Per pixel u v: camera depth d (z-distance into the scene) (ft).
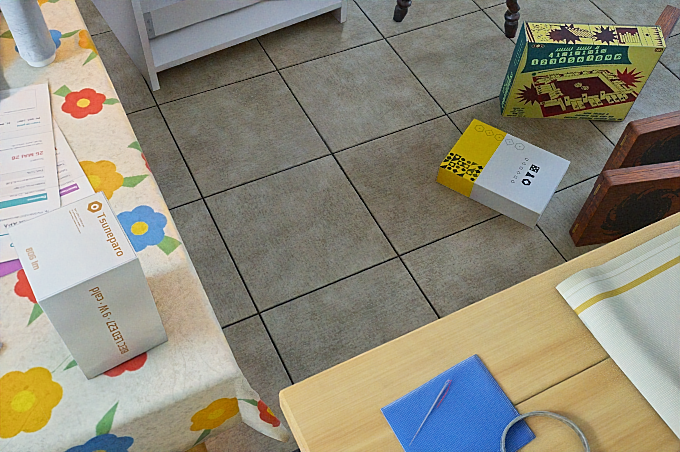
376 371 1.702
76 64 2.308
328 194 5.185
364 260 4.843
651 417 1.667
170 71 5.911
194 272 1.855
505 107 5.679
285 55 6.109
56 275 1.372
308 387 1.669
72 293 1.375
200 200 5.092
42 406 1.607
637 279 1.883
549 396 1.686
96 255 1.405
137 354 1.686
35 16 2.150
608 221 4.783
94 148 2.090
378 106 5.779
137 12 5.126
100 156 2.072
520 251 4.954
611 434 1.637
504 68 6.144
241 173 5.267
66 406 1.609
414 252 4.904
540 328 1.797
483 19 6.552
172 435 1.764
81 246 1.416
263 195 5.149
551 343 1.772
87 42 2.378
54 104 2.192
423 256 4.887
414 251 4.909
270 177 5.257
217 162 5.322
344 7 6.297
